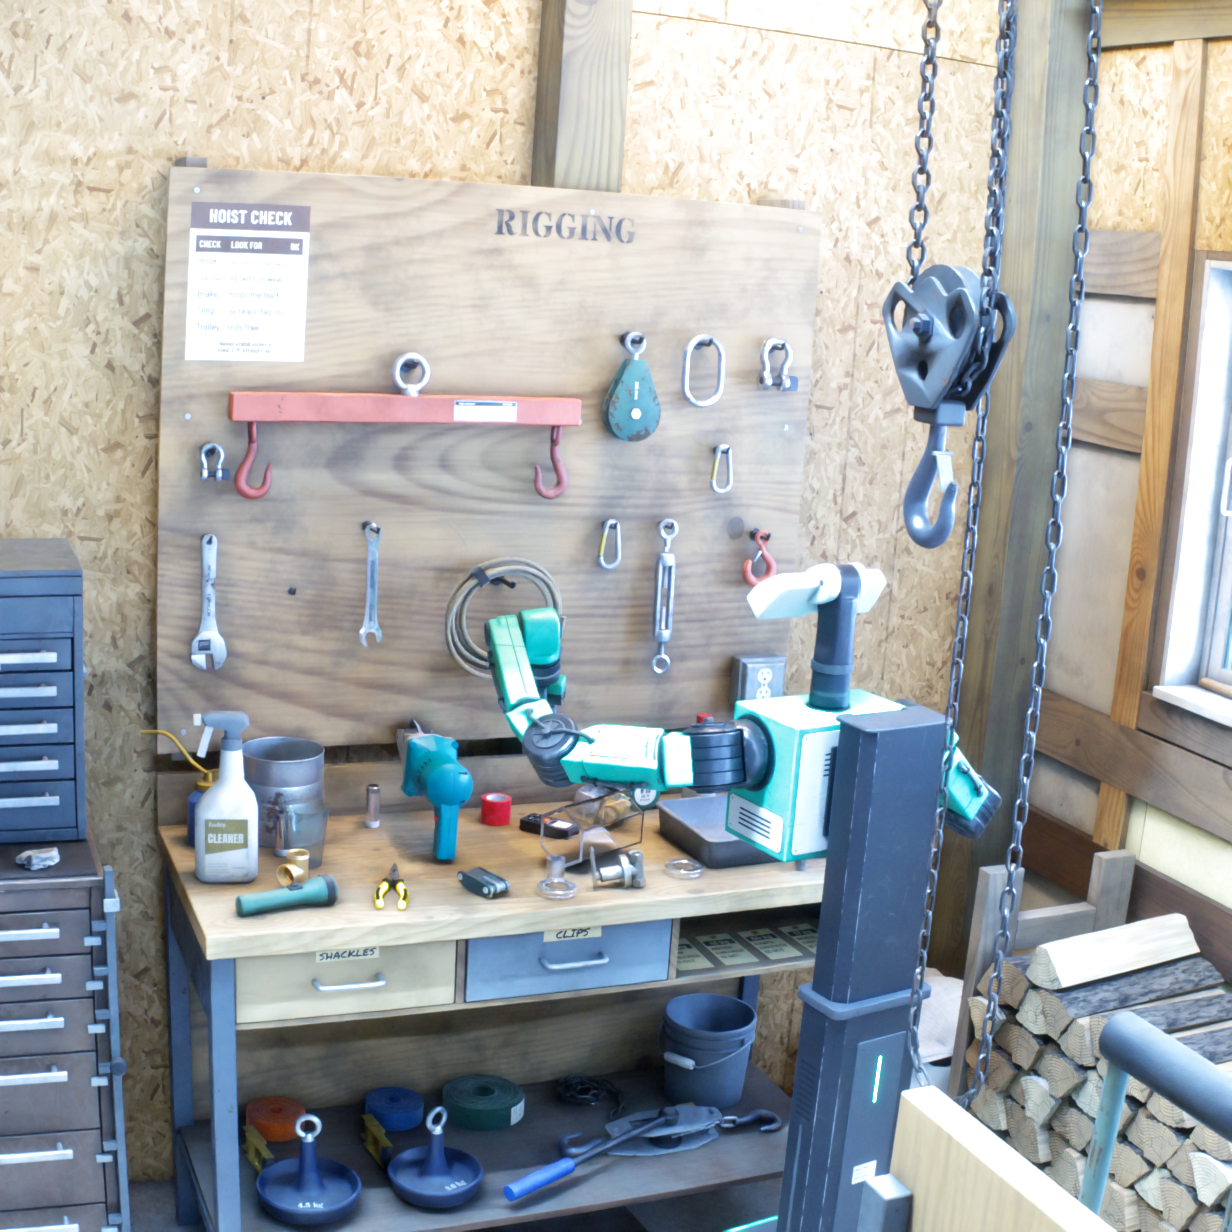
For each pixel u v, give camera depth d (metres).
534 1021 3.443
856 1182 2.528
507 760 3.301
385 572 3.118
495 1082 3.363
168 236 2.824
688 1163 3.182
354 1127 3.229
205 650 2.977
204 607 2.963
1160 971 3.166
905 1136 0.871
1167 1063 0.787
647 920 2.882
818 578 2.504
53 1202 2.676
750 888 2.954
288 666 3.085
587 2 3.047
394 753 3.372
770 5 3.325
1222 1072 0.767
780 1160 3.209
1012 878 1.727
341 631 3.110
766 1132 3.320
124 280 2.959
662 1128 3.209
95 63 2.846
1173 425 3.343
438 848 2.965
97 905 2.601
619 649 3.343
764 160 3.398
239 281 2.891
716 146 3.350
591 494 3.246
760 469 3.377
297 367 2.968
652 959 2.946
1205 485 3.340
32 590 2.605
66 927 2.588
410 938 2.713
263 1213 2.887
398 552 3.120
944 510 1.646
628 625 3.339
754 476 3.375
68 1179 2.679
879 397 3.628
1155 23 3.296
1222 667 3.395
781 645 3.486
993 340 1.749
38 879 2.556
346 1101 3.315
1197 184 3.240
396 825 3.160
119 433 3.018
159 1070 3.320
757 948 3.137
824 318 3.533
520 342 3.121
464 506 3.150
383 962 2.744
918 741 2.404
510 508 3.187
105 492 3.032
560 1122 3.315
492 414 3.069
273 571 3.034
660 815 3.202
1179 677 3.425
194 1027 3.152
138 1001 3.271
